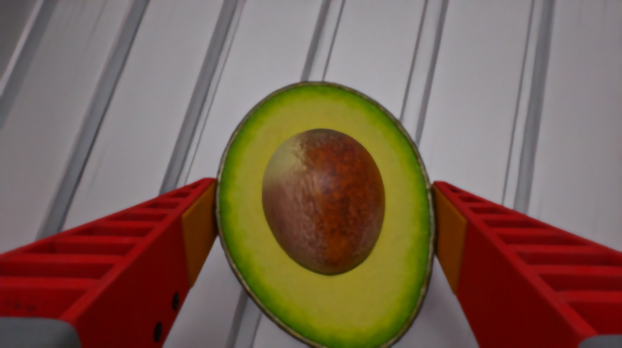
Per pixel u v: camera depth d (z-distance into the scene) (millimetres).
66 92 194
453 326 157
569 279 77
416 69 197
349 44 190
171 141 184
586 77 177
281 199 117
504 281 83
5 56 202
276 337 161
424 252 126
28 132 191
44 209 181
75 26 203
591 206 164
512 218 104
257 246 130
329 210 112
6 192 184
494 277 88
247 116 141
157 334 92
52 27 204
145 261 86
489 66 182
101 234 100
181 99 189
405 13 191
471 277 101
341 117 139
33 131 191
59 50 200
